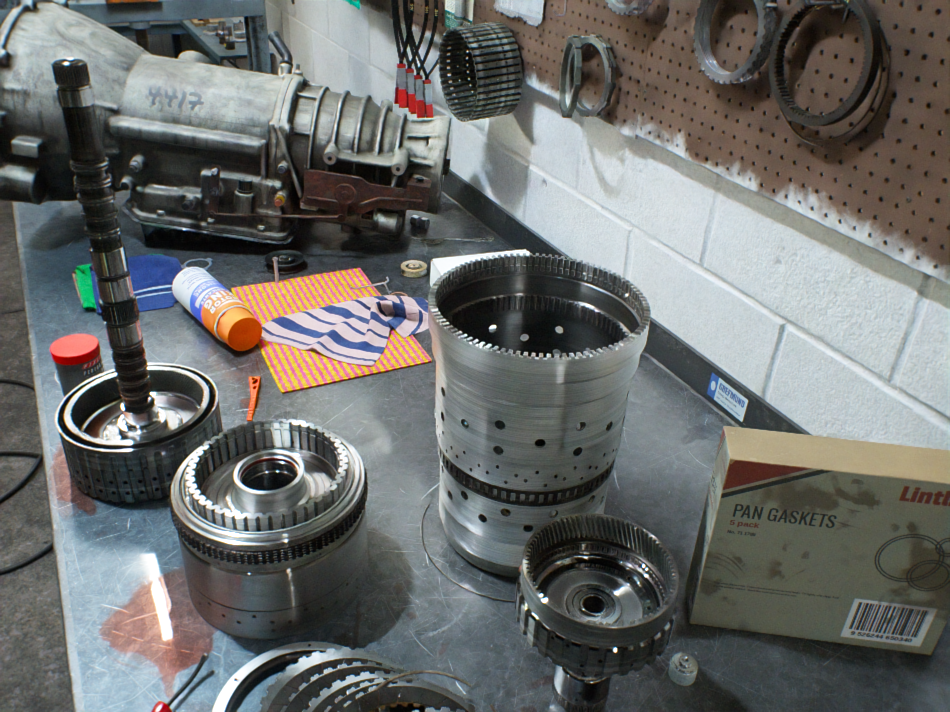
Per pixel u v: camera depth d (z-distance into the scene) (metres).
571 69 1.634
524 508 1.074
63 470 1.307
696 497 1.308
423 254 2.026
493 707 0.952
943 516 0.955
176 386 1.384
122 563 1.148
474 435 1.035
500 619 1.090
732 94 1.297
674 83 1.408
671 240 1.548
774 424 1.390
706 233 1.463
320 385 1.531
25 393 3.033
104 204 1.107
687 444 1.423
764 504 0.980
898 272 1.136
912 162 1.051
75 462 1.231
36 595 2.248
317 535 0.994
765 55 1.201
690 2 1.336
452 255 2.028
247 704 0.971
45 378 1.520
